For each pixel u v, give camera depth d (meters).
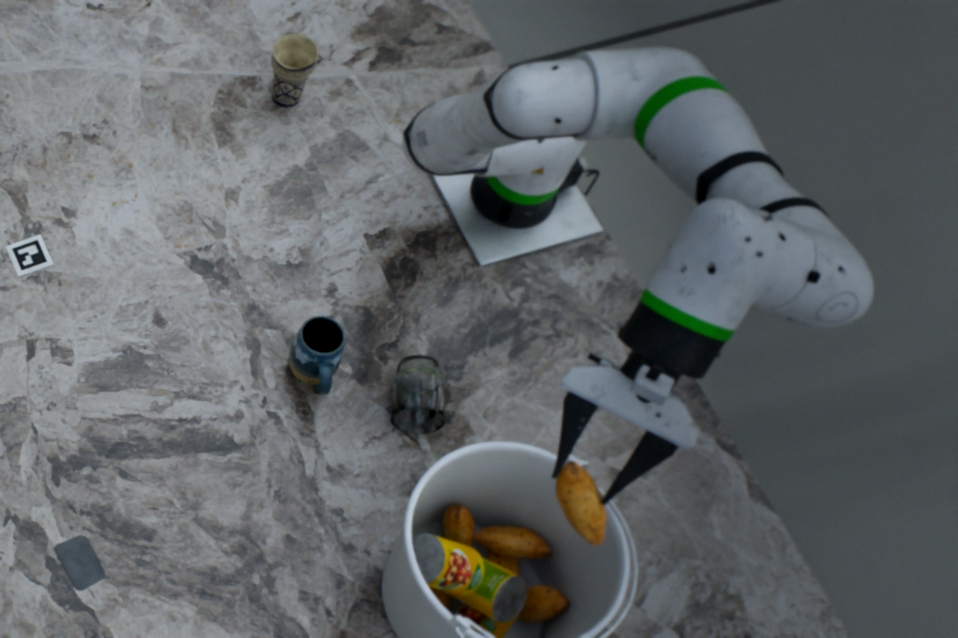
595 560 1.785
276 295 2.239
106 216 2.337
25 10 2.586
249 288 2.248
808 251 1.334
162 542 2.035
